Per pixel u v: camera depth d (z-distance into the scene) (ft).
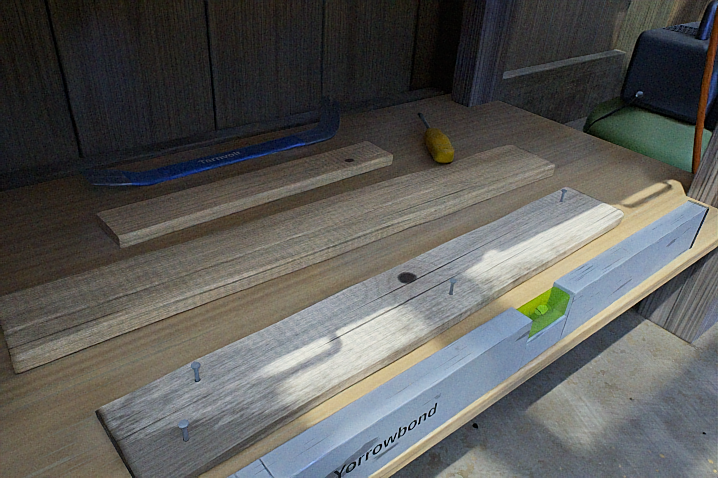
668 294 2.755
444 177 2.424
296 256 1.854
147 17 2.684
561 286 1.592
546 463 2.118
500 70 3.456
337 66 3.521
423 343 1.604
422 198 2.247
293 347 1.502
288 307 1.722
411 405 1.217
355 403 1.186
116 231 1.933
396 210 2.151
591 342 2.714
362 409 1.174
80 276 1.694
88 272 1.713
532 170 2.541
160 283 1.697
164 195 2.166
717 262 2.525
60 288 1.640
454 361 1.309
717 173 2.417
